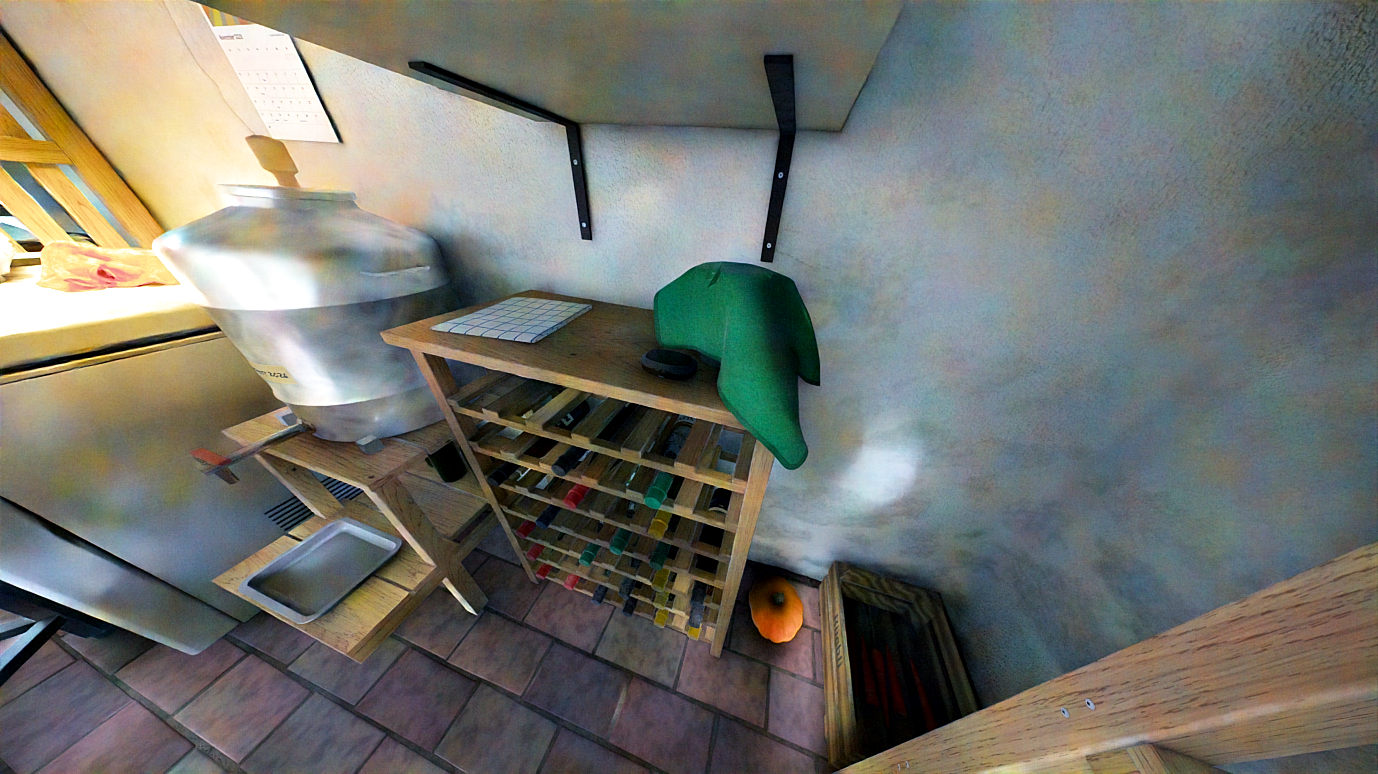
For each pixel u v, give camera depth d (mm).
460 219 697
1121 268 434
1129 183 387
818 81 278
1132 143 370
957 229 463
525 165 600
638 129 510
